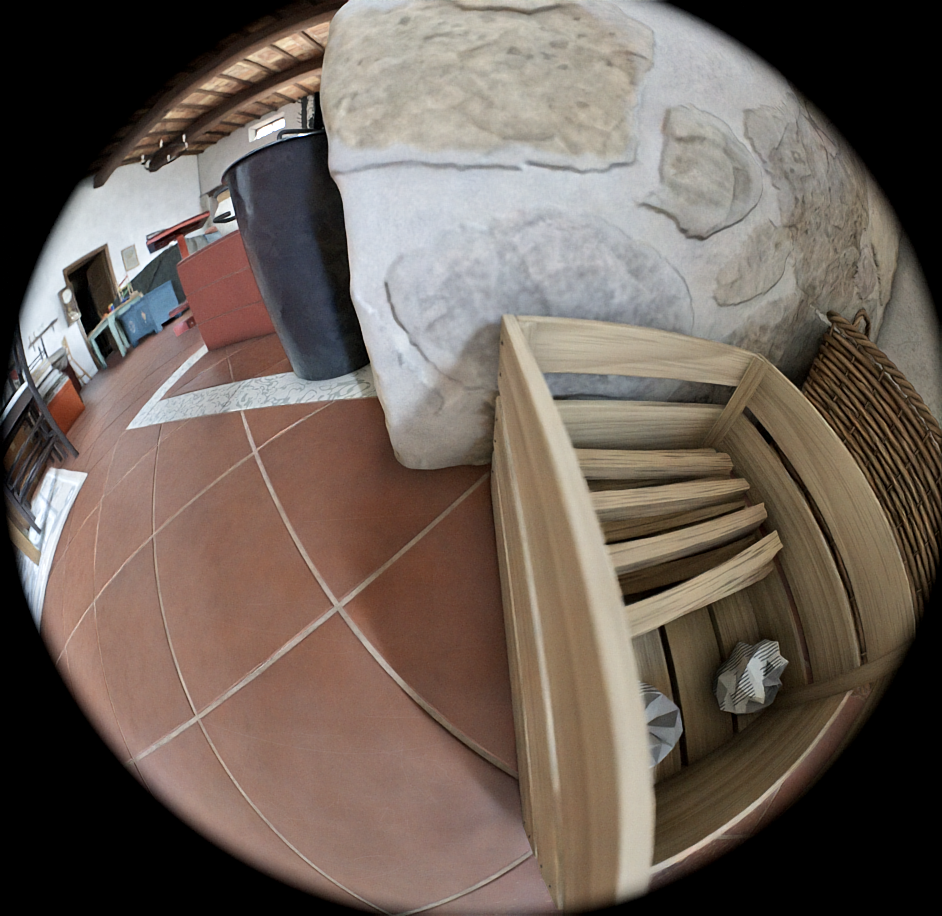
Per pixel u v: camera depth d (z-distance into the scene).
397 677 0.178
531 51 0.050
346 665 0.179
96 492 0.232
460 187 0.134
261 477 0.319
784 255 0.126
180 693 0.096
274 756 0.095
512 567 0.171
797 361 0.223
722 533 0.162
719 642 0.167
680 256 0.164
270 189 0.205
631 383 0.251
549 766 0.062
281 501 0.294
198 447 0.355
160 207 1.623
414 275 0.171
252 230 0.245
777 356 0.217
